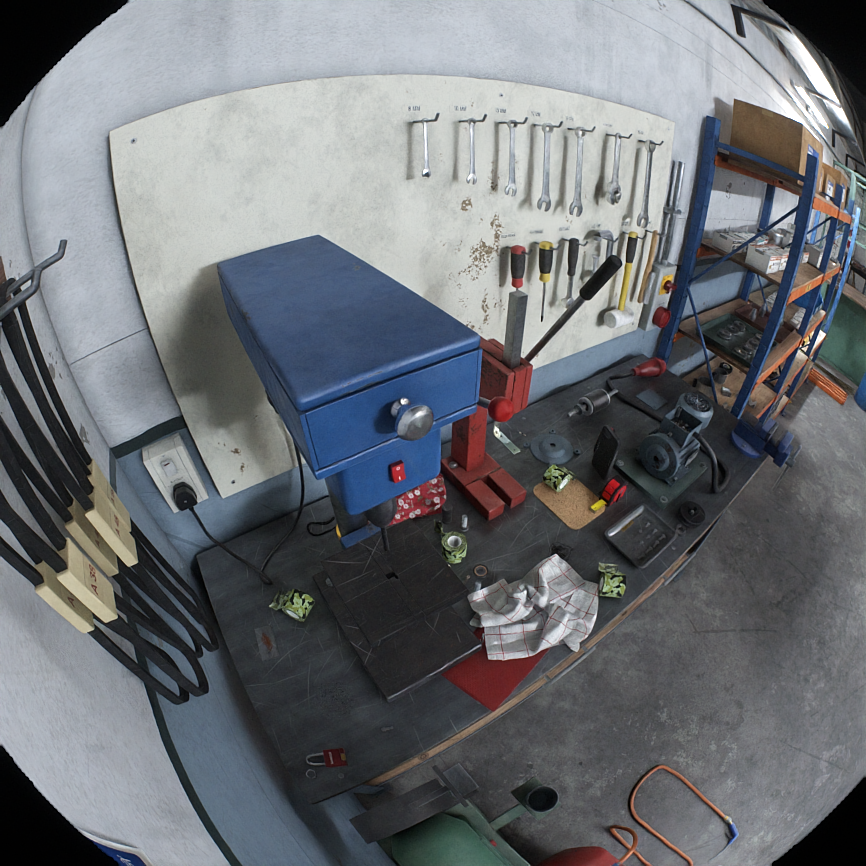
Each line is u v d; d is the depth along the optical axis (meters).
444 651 0.794
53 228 0.409
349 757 0.648
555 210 0.956
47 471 0.304
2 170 0.209
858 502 2.092
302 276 0.489
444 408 0.409
